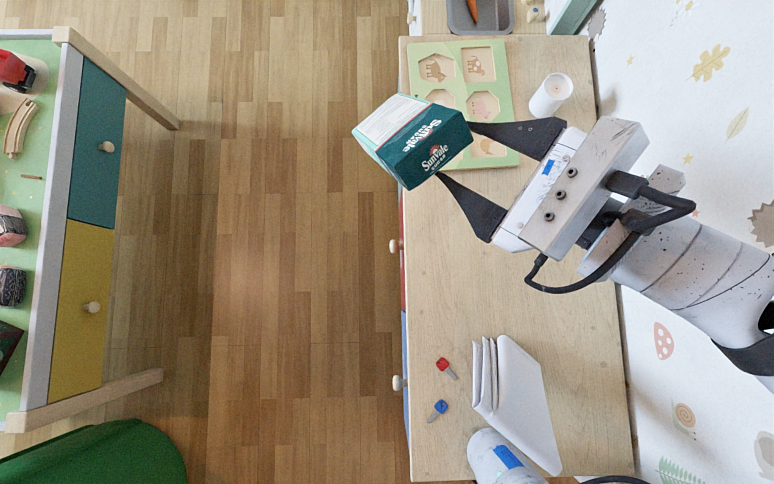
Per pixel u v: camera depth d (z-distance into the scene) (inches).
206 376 49.13
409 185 13.46
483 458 21.10
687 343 20.41
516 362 22.07
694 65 19.60
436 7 34.90
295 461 47.88
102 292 38.97
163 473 42.98
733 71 17.44
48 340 32.64
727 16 17.68
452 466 23.94
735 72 17.34
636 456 24.81
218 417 48.43
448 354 24.96
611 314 25.60
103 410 48.23
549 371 24.95
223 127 54.20
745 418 17.18
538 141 12.04
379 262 51.86
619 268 10.17
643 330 23.89
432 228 26.18
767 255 8.78
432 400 24.50
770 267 8.51
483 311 25.43
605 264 8.60
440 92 27.53
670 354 21.65
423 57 27.67
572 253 26.16
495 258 25.98
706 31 18.84
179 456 46.81
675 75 20.88
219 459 47.70
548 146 11.86
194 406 48.56
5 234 31.49
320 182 53.34
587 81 28.11
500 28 36.82
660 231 9.40
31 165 34.21
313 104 55.04
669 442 21.86
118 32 55.99
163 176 52.93
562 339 25.28
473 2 36.67
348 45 56.56
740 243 9.04
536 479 17.48
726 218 17.94
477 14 36.88
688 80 20.00
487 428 24.20
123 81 42.47
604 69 27.52
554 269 25.96
